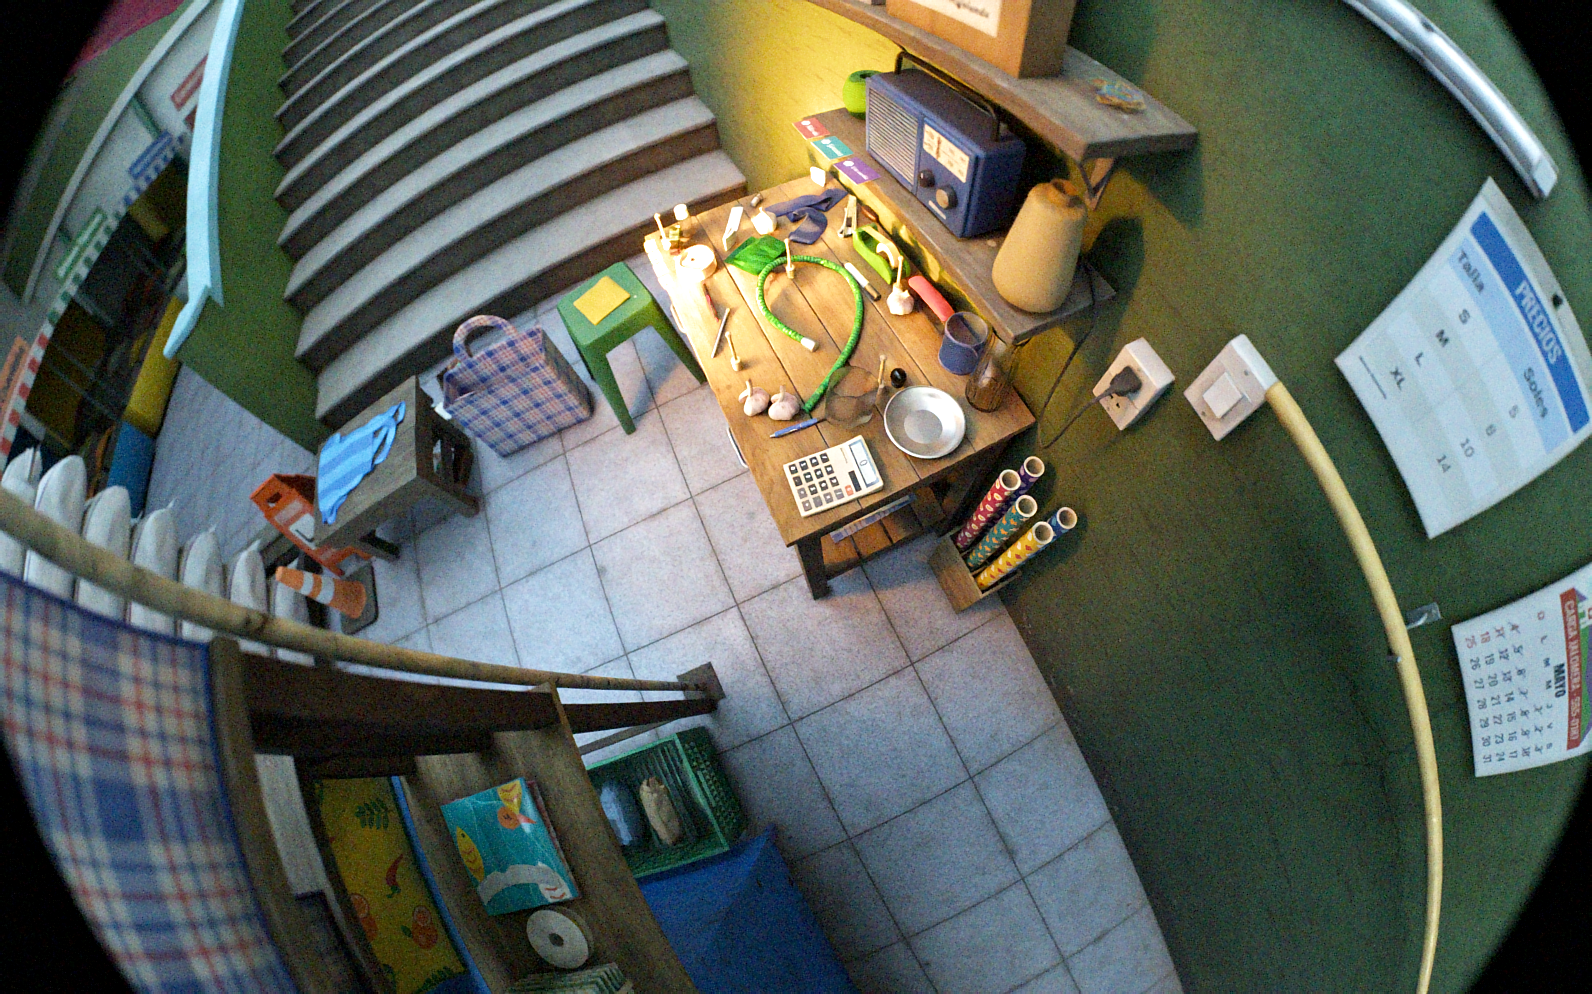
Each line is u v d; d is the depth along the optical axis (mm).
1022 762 1305
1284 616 468
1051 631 1233
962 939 1094
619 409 1709
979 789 1289
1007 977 1011
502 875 446
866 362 991
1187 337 504
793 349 1016
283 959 81
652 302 1492
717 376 1005
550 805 513
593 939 437
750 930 715
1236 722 599
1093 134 323
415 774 525
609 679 851
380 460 1396
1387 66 101
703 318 1068
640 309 1481
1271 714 513
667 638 1538
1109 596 908
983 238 633
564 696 1479
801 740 1393
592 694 1479
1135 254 523
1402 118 119
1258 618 520
